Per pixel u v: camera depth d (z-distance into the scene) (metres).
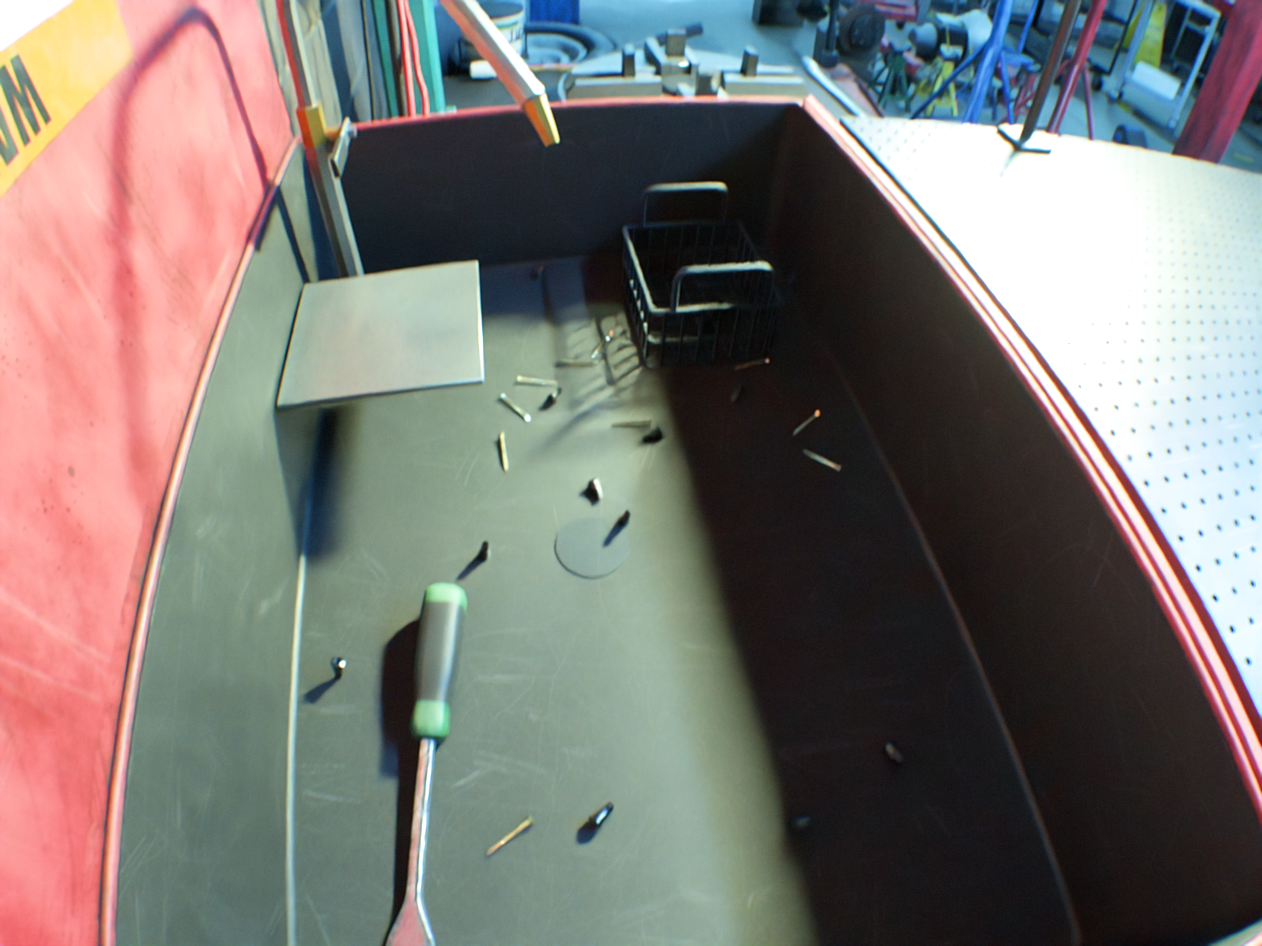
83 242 0.269
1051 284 0.582
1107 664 0.355
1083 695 0.376
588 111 0.648
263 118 0.523
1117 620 0.346
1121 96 3.527
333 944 0.366
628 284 0.736
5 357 0.213
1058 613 0.399
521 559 0.546
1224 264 0.657
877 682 0.487
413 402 0.647
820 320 0.716
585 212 0.744
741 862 0.409
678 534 0.564
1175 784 0.296
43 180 0.234
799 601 0.528
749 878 0.403
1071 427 0.384
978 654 0.494
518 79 0.334
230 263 0.454
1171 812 0.297
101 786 0.237
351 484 0.586
